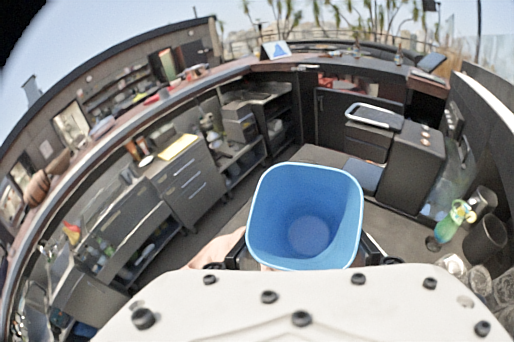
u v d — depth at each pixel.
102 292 0.840
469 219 0.285
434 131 0.363
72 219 0.908
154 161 1.190
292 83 1.775
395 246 0.426
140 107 1.246
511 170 0.193
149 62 3.863
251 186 1.975
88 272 0.777
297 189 0.148
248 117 1.627
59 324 0.493
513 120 0.224
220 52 4.240
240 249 0.100
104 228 0.908
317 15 4.612
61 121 3.346
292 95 1.892
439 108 1.329
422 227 0.446
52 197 0.572
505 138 0.217
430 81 0.870
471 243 0.338
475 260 0.327
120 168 1.218
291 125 2.197
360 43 3.861
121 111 3.594
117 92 3.527
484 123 0.331
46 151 2.137
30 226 0.456
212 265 0.089
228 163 1.609
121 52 2.906
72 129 4.234
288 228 0.201
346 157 0.670
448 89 0.793
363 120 0.380
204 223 1.726
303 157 0.695
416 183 0.384
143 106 1.226
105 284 0.895
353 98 1.565
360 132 0.389
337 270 0.051
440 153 0.306
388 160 0.396
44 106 1.555
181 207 1.350
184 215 1.401
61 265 0.733
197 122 1.721
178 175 1.229
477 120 0.385
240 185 2.007
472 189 0.432
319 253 0.191
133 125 0.959
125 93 3.769
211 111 1.801
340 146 2.067
